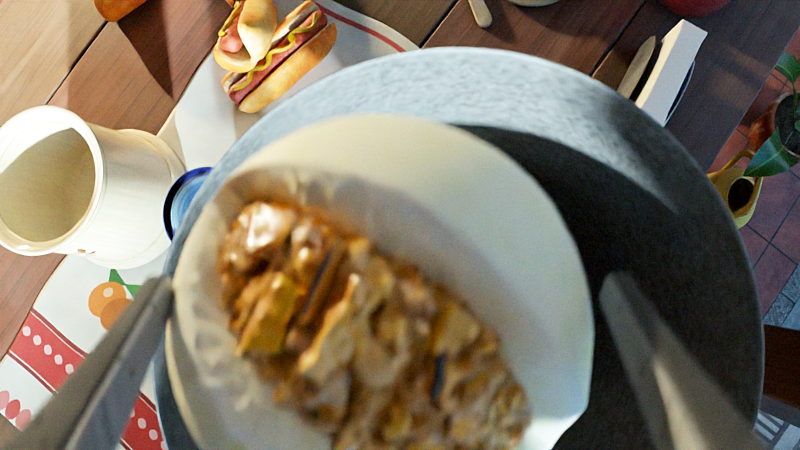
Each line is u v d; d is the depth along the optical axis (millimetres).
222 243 105
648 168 265
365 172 90
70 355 612
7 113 644
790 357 832
